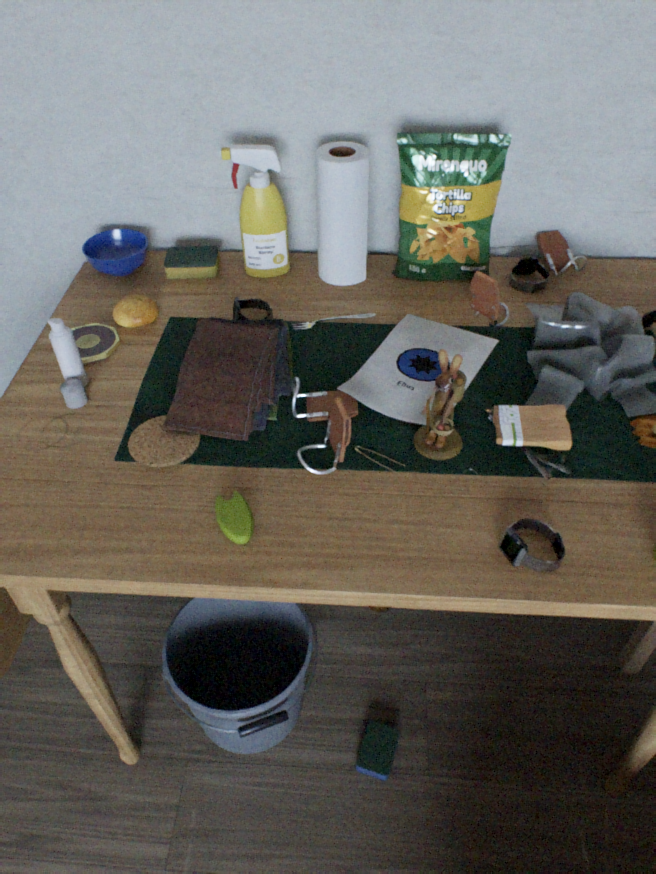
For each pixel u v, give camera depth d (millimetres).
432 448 938
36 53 1146
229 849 1266
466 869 1236
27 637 1583
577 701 1452
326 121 1189
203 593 814
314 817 1302
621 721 1420
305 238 1345
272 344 1060
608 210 1264
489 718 1430
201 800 1327
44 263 1426
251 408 978
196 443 960
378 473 924
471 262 1223
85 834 1288
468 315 1182
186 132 1219
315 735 1411
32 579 819
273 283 1267
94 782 1354
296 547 839
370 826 1289
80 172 1284
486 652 1535
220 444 967
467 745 1391
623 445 951
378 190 1268
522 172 1227
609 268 1282
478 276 1108
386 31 1088
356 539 846
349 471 927
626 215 1268
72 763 1381
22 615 1137
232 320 1108
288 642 1454
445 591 791
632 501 881
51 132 1236
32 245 1398
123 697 1477
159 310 1211
